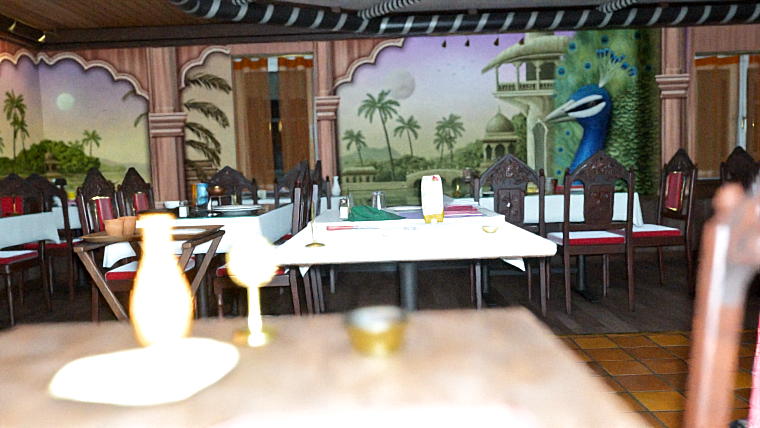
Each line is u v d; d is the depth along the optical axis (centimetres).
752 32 562.2
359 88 568.6
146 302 76.2
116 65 568.5
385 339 69.2
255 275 79.1
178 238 223.1
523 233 186.9
